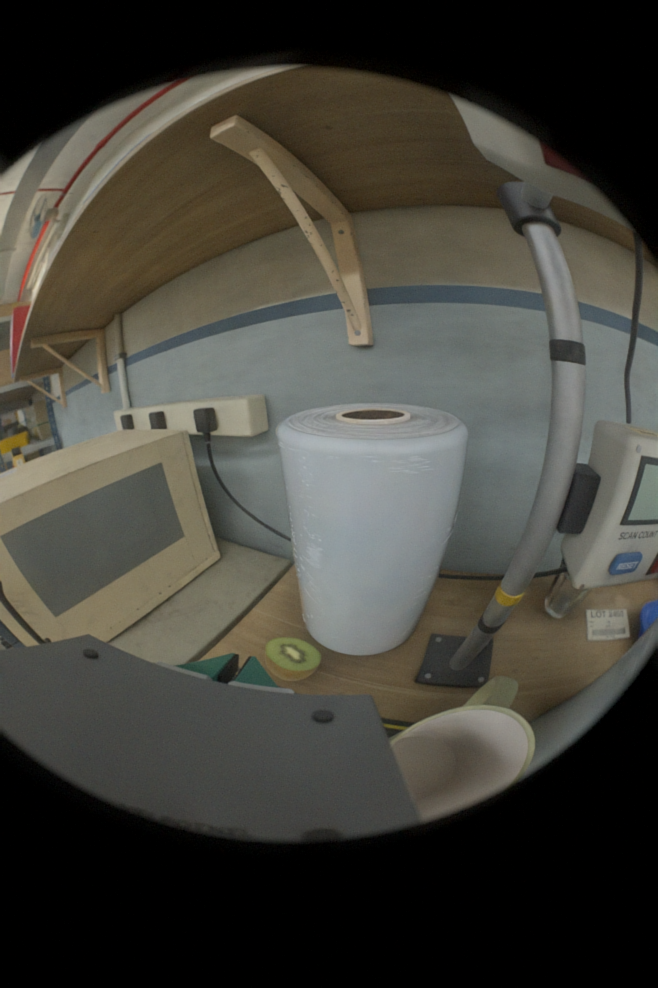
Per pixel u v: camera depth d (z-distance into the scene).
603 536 0.063
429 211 0.189
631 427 0.058
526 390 0.224
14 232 0.526
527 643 0.154
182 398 0.502
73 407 0.915
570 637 0.121
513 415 0.243
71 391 0.885
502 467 0.268
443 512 0.159
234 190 0.168
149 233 0.218
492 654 0.165
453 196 0.145
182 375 0.482
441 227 0.194
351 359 0.324
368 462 0.143
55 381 1.030
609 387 0.148
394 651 0.216
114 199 0.118
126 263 0.280
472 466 0.290
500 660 0.152
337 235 0.242
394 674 0.185
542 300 0.170
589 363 0.159
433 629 0.231
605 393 0.155
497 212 0.140
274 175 0.115
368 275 0.270
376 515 0.153
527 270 0.163
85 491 0.258
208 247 0.308
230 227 0.256
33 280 1.470
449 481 0.151
